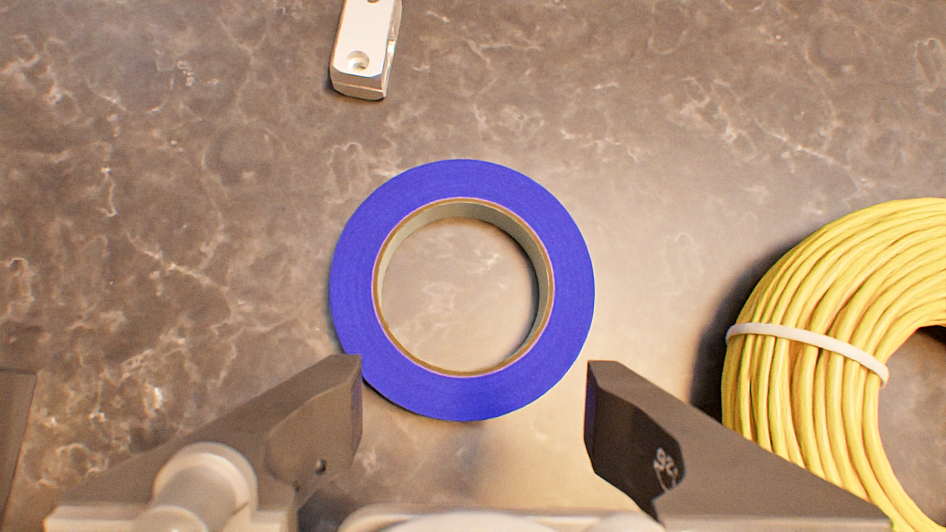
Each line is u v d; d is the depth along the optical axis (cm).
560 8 35.9
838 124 35.5
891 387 32.7
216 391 30.5
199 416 30.3
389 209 30.4
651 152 34.5
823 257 28.2
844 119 35.6
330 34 34.7
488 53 35.0
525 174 33.8
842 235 29.0
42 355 30.4
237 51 34.1
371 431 30.6
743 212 34.1
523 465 30.7
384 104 34.1
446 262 32.5
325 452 17.1
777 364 26.9
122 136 32.8
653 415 15.9
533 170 33.8
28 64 33.2
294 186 32.8
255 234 32.2
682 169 34.4
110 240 31.7
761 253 33.7
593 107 34.8
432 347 31.6
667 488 15.2
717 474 13.3
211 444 11.6
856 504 12.4
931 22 37.2
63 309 30.9
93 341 30.6
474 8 35.5
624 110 34.9
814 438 25.8
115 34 33.9
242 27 34.4
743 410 27.7
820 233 29.8
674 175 34.3
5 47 33.3
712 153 34.7
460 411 28.7
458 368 31.5
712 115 35.1
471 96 34.5
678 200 34.0
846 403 25.9
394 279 32.2
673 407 16.4
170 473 11.3
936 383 32.9
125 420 30.0
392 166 33.4
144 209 32.1
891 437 32.2
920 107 36.1
